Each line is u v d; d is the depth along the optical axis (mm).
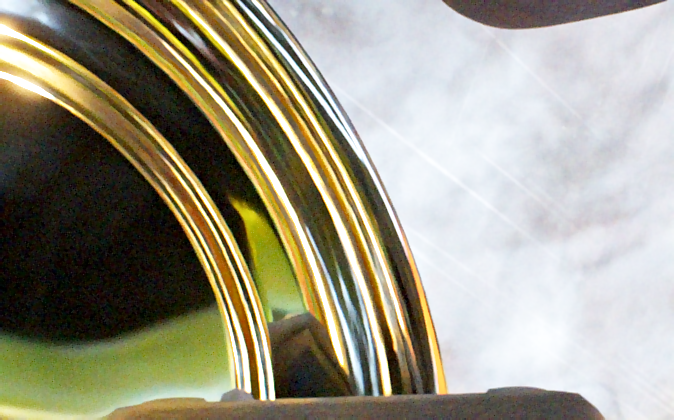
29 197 172
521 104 331
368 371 159
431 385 135
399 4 300
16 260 174
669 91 353
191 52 156
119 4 157
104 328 174
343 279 158
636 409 408
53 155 171
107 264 173
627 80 344
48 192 172
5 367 177
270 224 161
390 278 134
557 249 360
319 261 160
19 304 175
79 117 170
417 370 135
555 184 349
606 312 381
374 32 300
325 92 132
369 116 310
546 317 370
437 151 325
